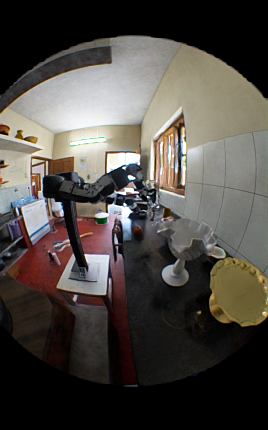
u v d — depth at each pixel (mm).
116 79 736
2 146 531
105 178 381
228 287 140
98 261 855
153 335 120
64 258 1354
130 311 193
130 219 864
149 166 2006
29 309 107
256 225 221
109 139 2666
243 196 297
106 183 374
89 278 643
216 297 121
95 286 590
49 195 342
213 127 382
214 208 512
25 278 707
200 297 203
